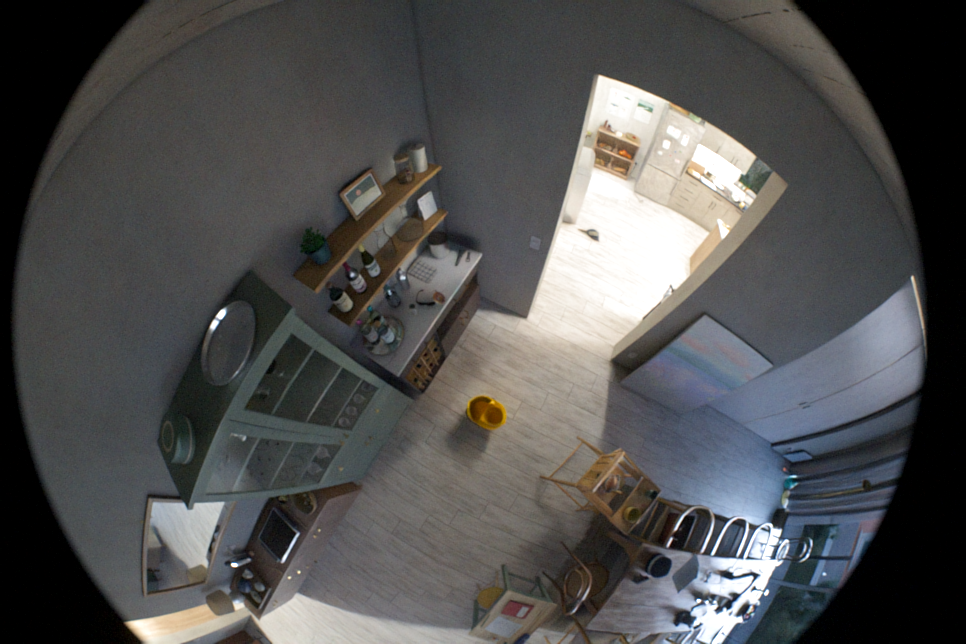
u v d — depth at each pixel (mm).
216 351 677
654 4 249
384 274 1510
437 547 1842
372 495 2079
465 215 1979
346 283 1475
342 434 1422
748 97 317
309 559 1421
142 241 344
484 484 2122
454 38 768
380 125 1060
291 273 1068
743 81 279
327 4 357
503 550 1808
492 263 2348
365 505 2028
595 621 878
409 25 710
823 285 492
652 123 2988
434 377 2603
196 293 631
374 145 1113
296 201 906
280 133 653
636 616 816
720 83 368
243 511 1094
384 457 2254
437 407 2468
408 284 1902
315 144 825
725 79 336
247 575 902
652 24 340
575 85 782
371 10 510
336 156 959
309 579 1546
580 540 1784
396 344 1745
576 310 2867
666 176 3226
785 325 871
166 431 449
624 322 2773
